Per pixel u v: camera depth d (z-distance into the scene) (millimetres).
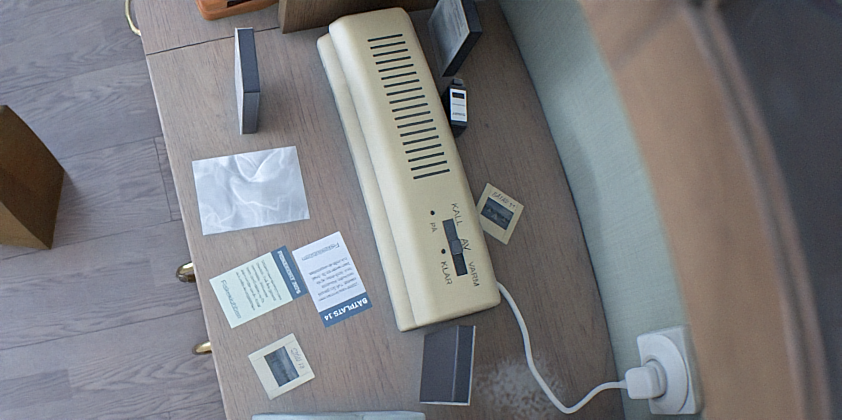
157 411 1408
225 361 695
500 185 707
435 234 641
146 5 791
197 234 726
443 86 738
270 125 745
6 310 1483
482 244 637
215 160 742
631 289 605
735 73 118
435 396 612
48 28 1627
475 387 663
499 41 745
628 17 152
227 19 778
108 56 1595
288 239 716
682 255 151
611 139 595
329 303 698
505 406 655
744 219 122
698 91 131
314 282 704
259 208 726
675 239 153
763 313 118
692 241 145
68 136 1559
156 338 1442
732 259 129
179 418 1401
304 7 714
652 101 152
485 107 728
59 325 1466
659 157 154
